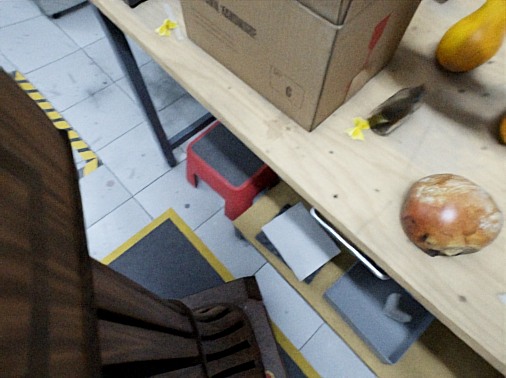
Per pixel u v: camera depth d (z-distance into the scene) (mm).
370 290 1085
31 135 156
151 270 1264
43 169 156
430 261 398
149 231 1333
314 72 388
